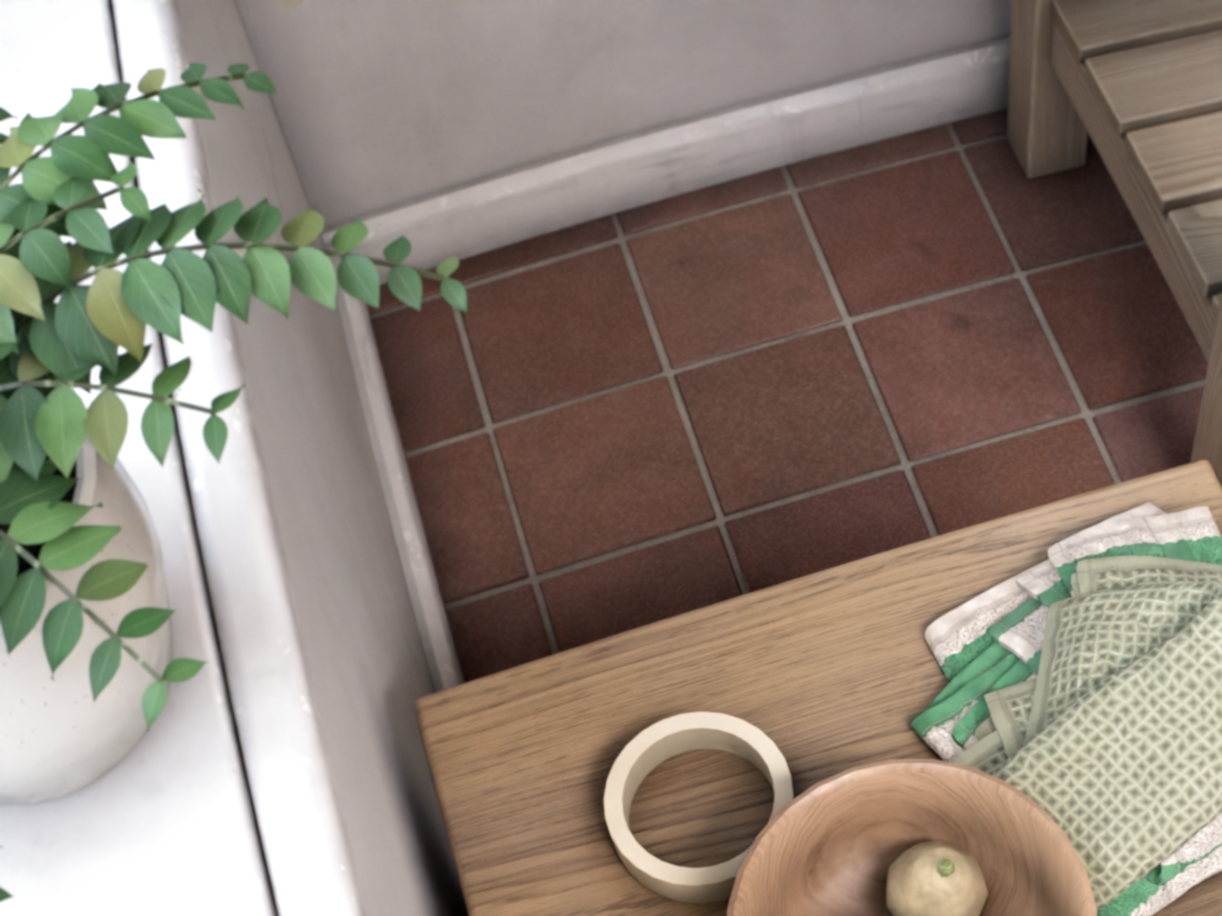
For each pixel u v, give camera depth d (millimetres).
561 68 1615
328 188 1641
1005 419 1693
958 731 1057
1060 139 1749
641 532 1653
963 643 1085
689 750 1073
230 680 654
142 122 516
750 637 1097
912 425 1691
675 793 1064
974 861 1001
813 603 1105
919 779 996
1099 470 1675
